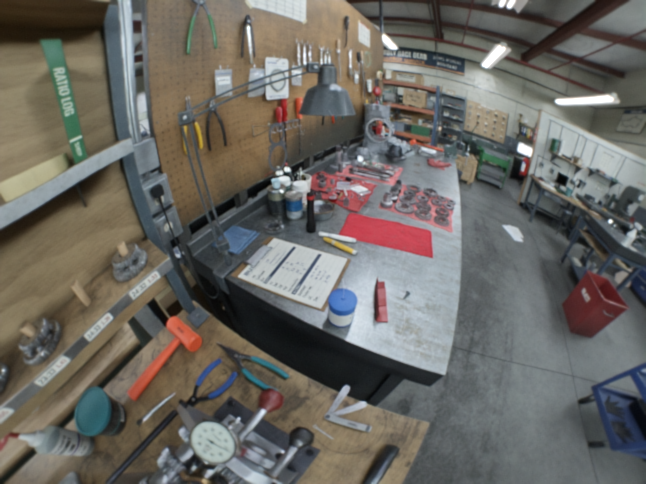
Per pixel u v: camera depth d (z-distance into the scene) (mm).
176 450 169
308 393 403
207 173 742
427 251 776
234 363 451
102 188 268
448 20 3037
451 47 4003
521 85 3411
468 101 4758
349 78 1409
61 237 201
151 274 311
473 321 1458
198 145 662
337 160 1444
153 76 392
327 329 541
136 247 316
